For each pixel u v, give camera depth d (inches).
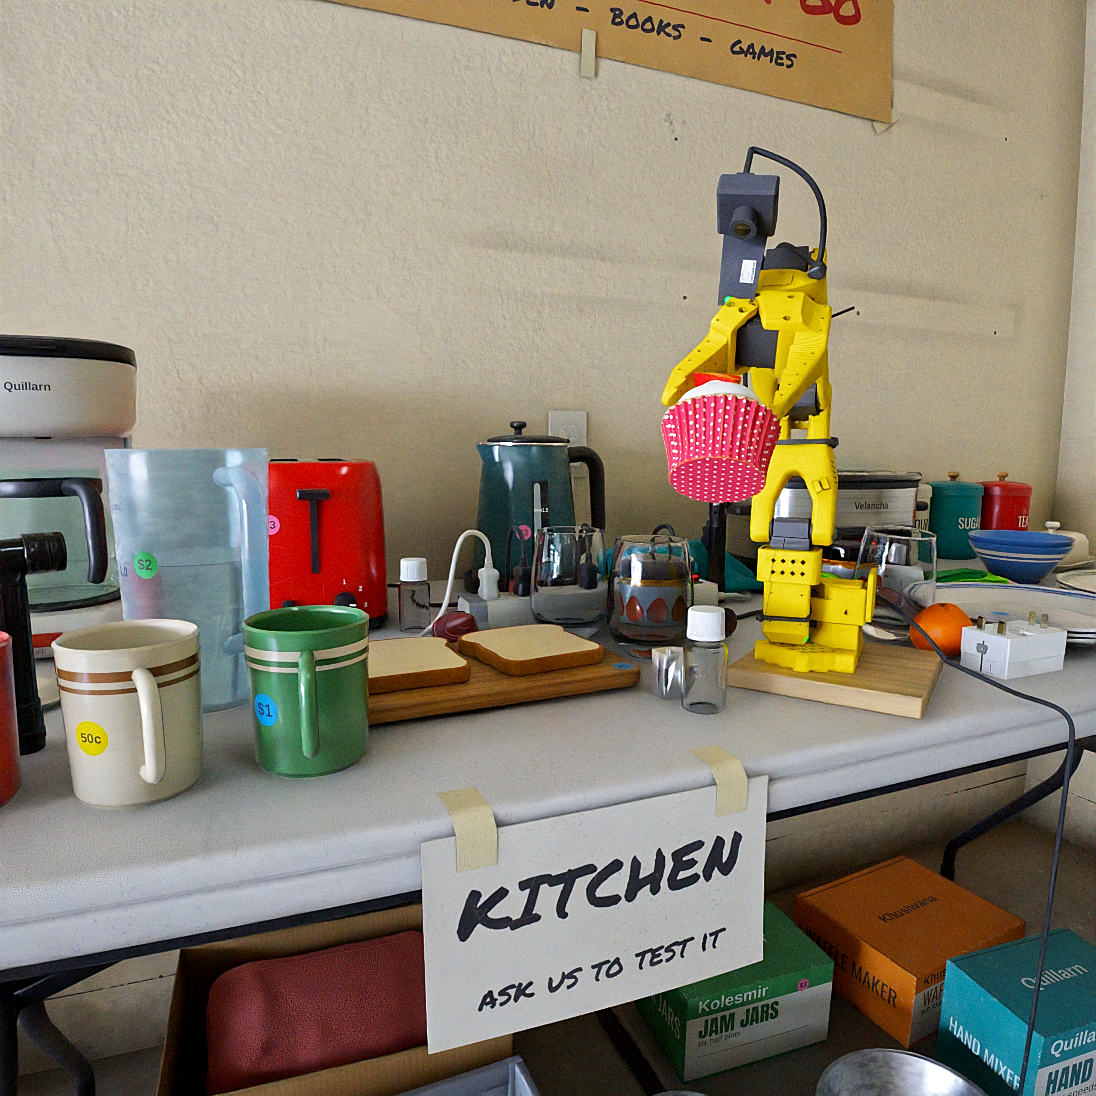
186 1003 42.23
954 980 42.22
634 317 51.41
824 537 24.99
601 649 26.27
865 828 66.63
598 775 18.91
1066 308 67.77
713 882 19.43
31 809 16.67
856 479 42.60
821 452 25.32
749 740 21.17
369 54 42.82
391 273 45.01
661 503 54.15
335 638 18.30
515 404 49.05
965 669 24.56
